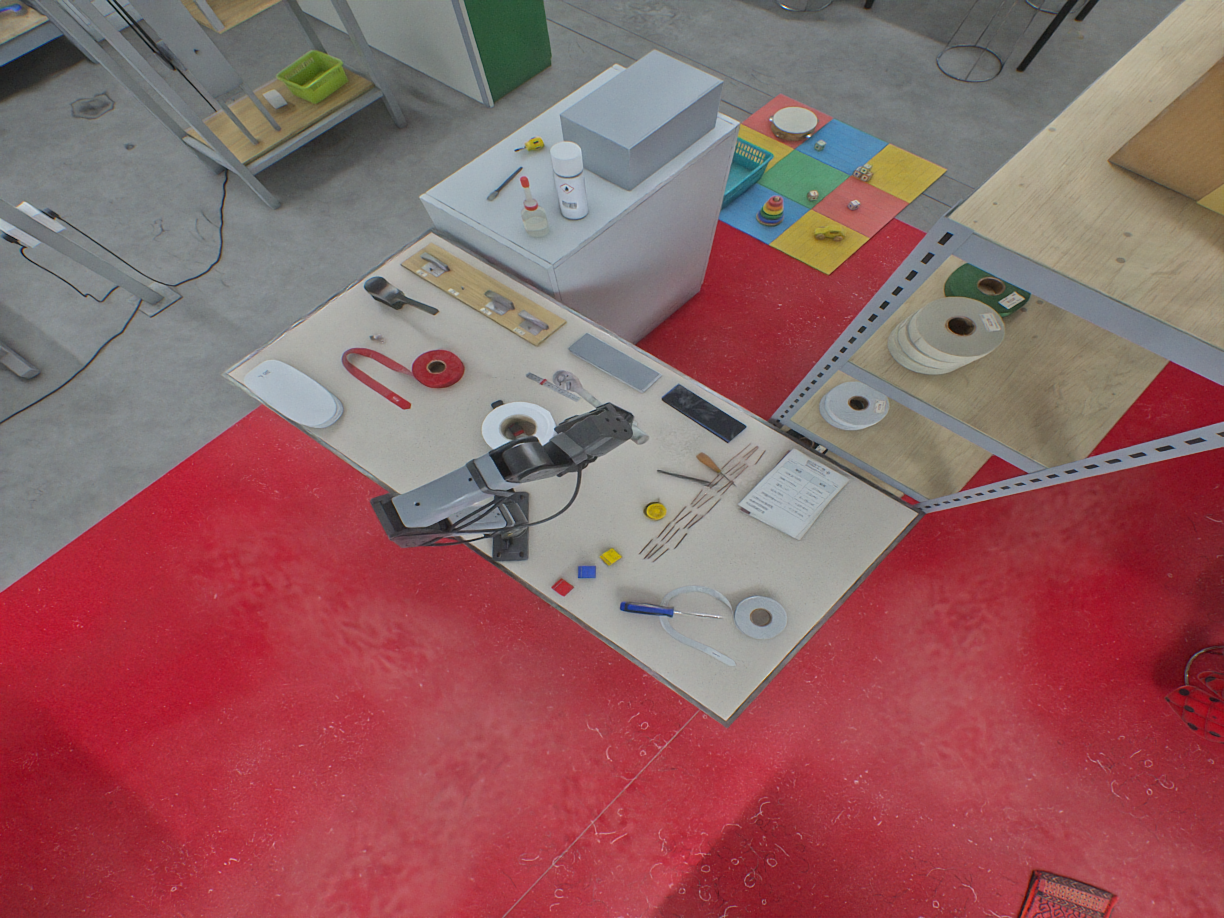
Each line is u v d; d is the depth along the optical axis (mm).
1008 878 1653
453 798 1729
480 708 1809
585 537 1213
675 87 1311
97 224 2439
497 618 1898
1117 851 1672
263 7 1920
